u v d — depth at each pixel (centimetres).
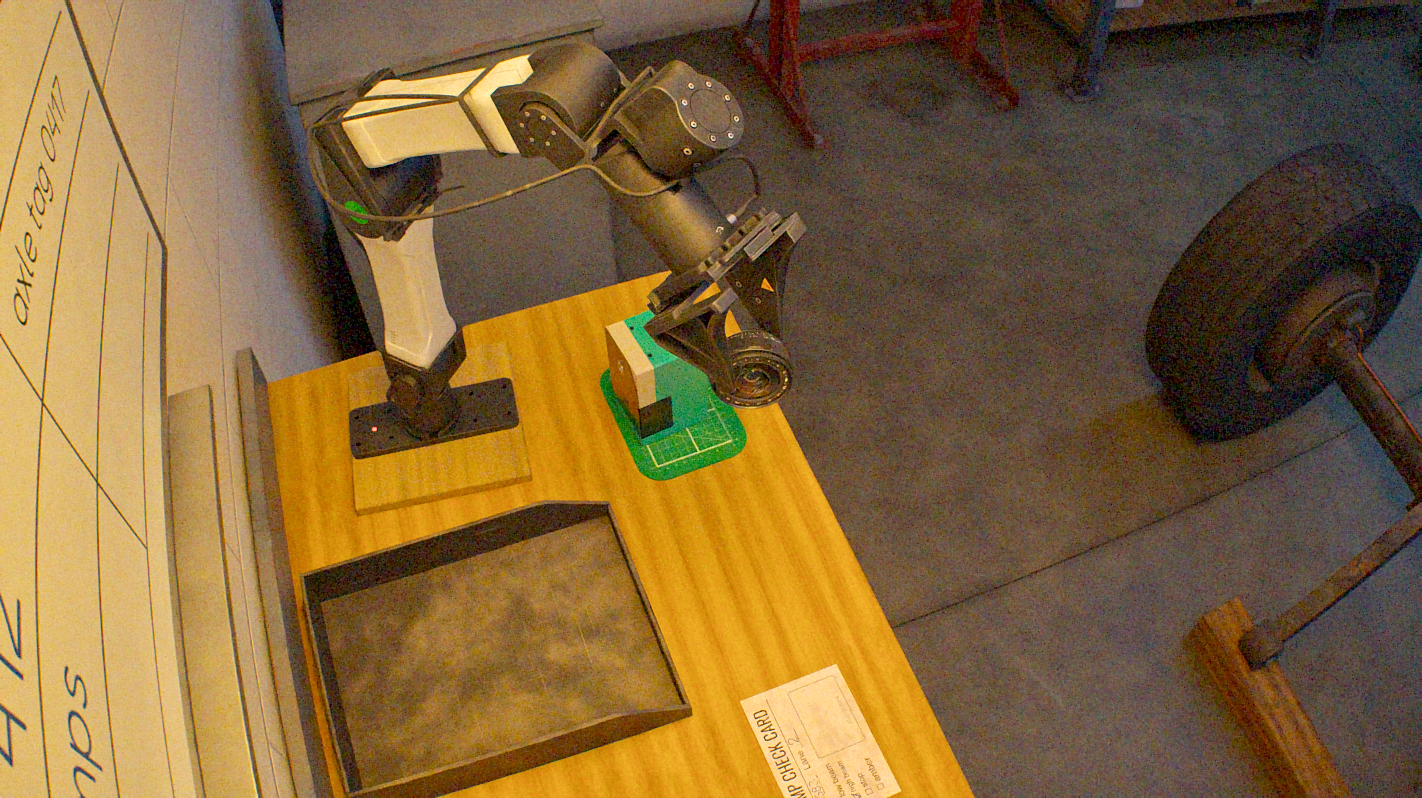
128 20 100.9
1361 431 236.0
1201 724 191.2
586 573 112.5
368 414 123.2
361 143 85.6
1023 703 196.7
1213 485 227.5
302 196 242.5
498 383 126.0
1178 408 241.6
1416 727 184.4
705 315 78.2
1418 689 190.2
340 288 255.7
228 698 68.5
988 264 271.6
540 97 73.1
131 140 96.3
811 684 104.4
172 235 107.4
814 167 295.7
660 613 109.9
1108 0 290.7
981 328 257.7
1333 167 186.6
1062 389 245.6
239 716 67.7
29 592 47.1
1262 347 209.3
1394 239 190.1
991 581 214.1
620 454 122.6
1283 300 188.1
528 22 165.8
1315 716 189.6
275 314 165.7
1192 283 199.3
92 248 72.8
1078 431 237.8
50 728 44.0
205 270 120.8
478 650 106.6
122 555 63.9
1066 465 231.9
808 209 284.6
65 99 70.6
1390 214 182.9
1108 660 201.7
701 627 108.9
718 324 77.7
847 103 314.8
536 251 201.0
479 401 124.4
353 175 87.2
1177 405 223.0
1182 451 233.7
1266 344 207.4
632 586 111.5
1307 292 197.9
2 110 56.2
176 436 83.1
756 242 77.2
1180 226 282.1
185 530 77.3
